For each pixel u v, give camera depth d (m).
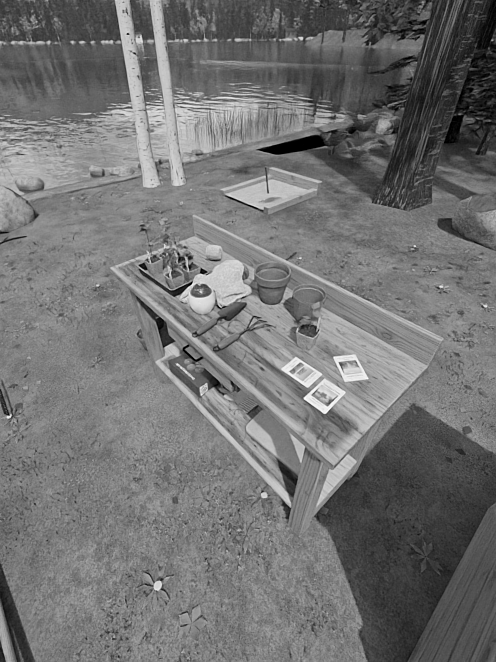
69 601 1.344
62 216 4.302
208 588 1.366
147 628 1.279
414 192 4.189
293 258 3.397
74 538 1.511
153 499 1.631
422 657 1.086
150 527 1.538
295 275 1.412
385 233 3.791
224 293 1.392
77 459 1.794
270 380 1.086
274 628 1.272
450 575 1.389
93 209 4.469
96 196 4.838
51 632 1.277
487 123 5.370
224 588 1.365
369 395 1.040
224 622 1.287
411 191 4.169
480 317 2.639
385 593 1.346
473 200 3.422
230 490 1.657
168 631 1.271
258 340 1.231
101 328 2.611
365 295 2.890
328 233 3.818
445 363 2.257
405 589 1.356
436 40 3.367
